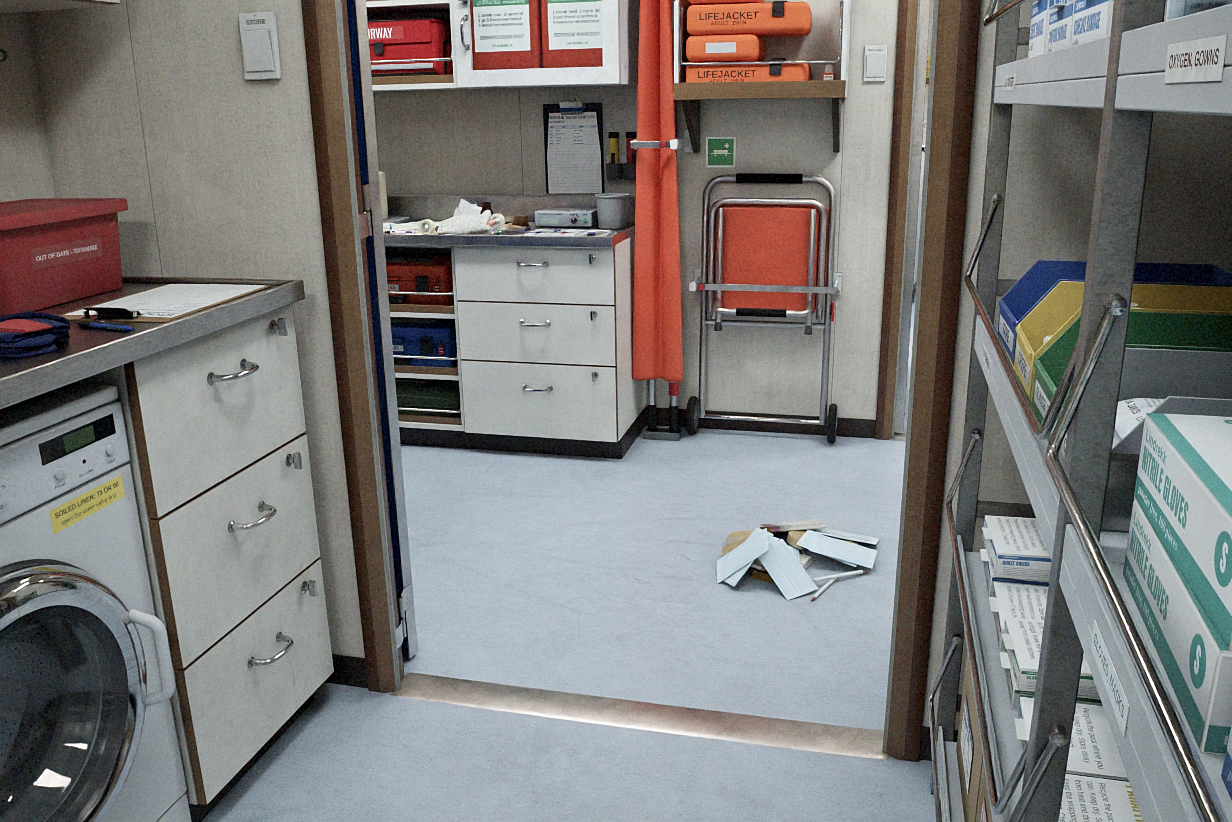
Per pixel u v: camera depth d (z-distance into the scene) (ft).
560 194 12.812
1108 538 2.852
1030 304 5.135
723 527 10.167
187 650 5.547
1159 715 1.519
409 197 13.231
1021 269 5.539
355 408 6.758
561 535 10.048
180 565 5.454
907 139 11.609
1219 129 5.104
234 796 6.278
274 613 6.381
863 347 12.442
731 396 13.031
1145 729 1.862
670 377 12.267
